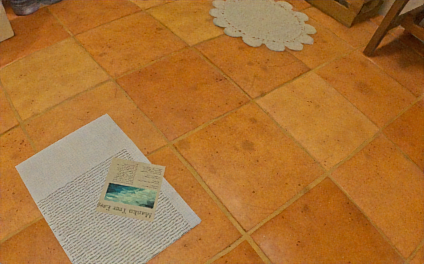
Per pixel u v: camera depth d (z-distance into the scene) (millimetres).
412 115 636
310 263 473
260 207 516
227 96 633
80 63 679
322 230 499
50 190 519
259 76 666
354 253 480
